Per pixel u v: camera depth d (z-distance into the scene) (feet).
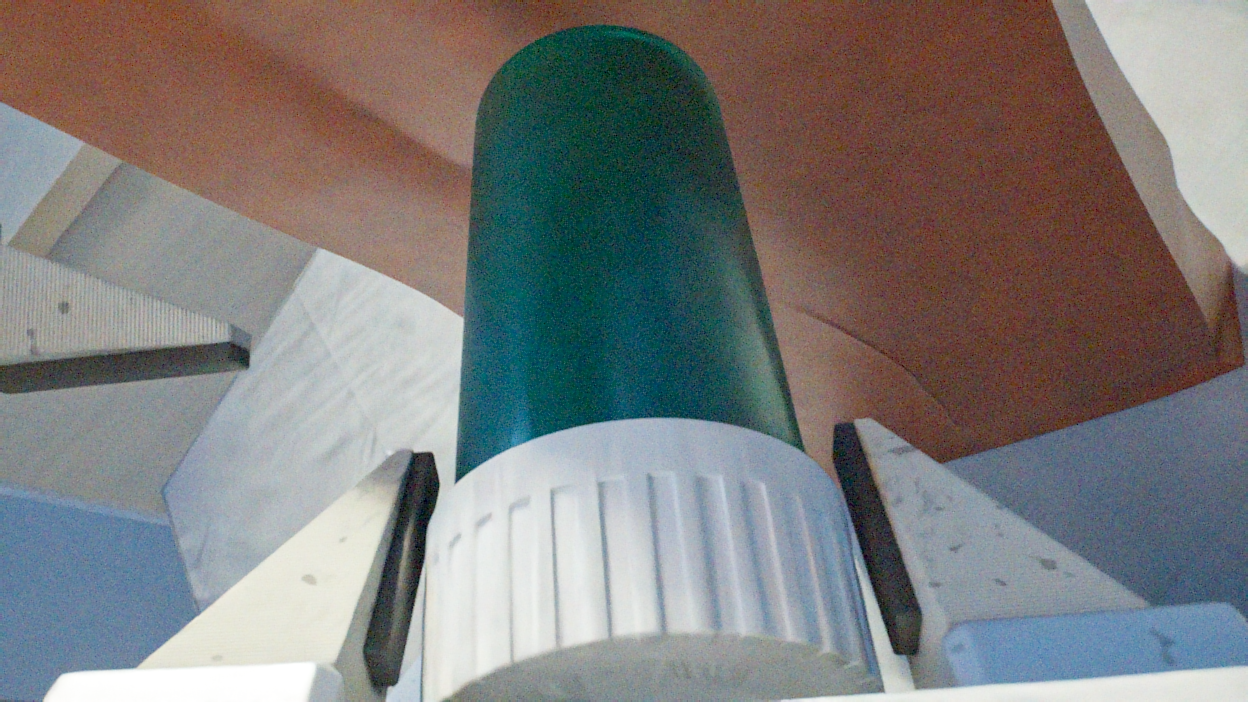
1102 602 0.229
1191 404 1.024
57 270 0.304
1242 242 1.040
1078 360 0.954
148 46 0.499
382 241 0.684
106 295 0.304
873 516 0.279
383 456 1.896
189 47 0.501
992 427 1.092
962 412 1.048
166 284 3.633
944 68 0.556
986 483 1.137
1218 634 0.209
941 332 0.874
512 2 0.461
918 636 0.252
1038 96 0.584
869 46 0.528
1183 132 1.116
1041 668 0.206
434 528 0.278
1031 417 1.075
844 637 0.241
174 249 3.513
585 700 0.243
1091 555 1.041
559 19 0.476
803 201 0.650
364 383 2.015
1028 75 0.566
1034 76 0.567
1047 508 1.085
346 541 0.274
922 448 1.134
